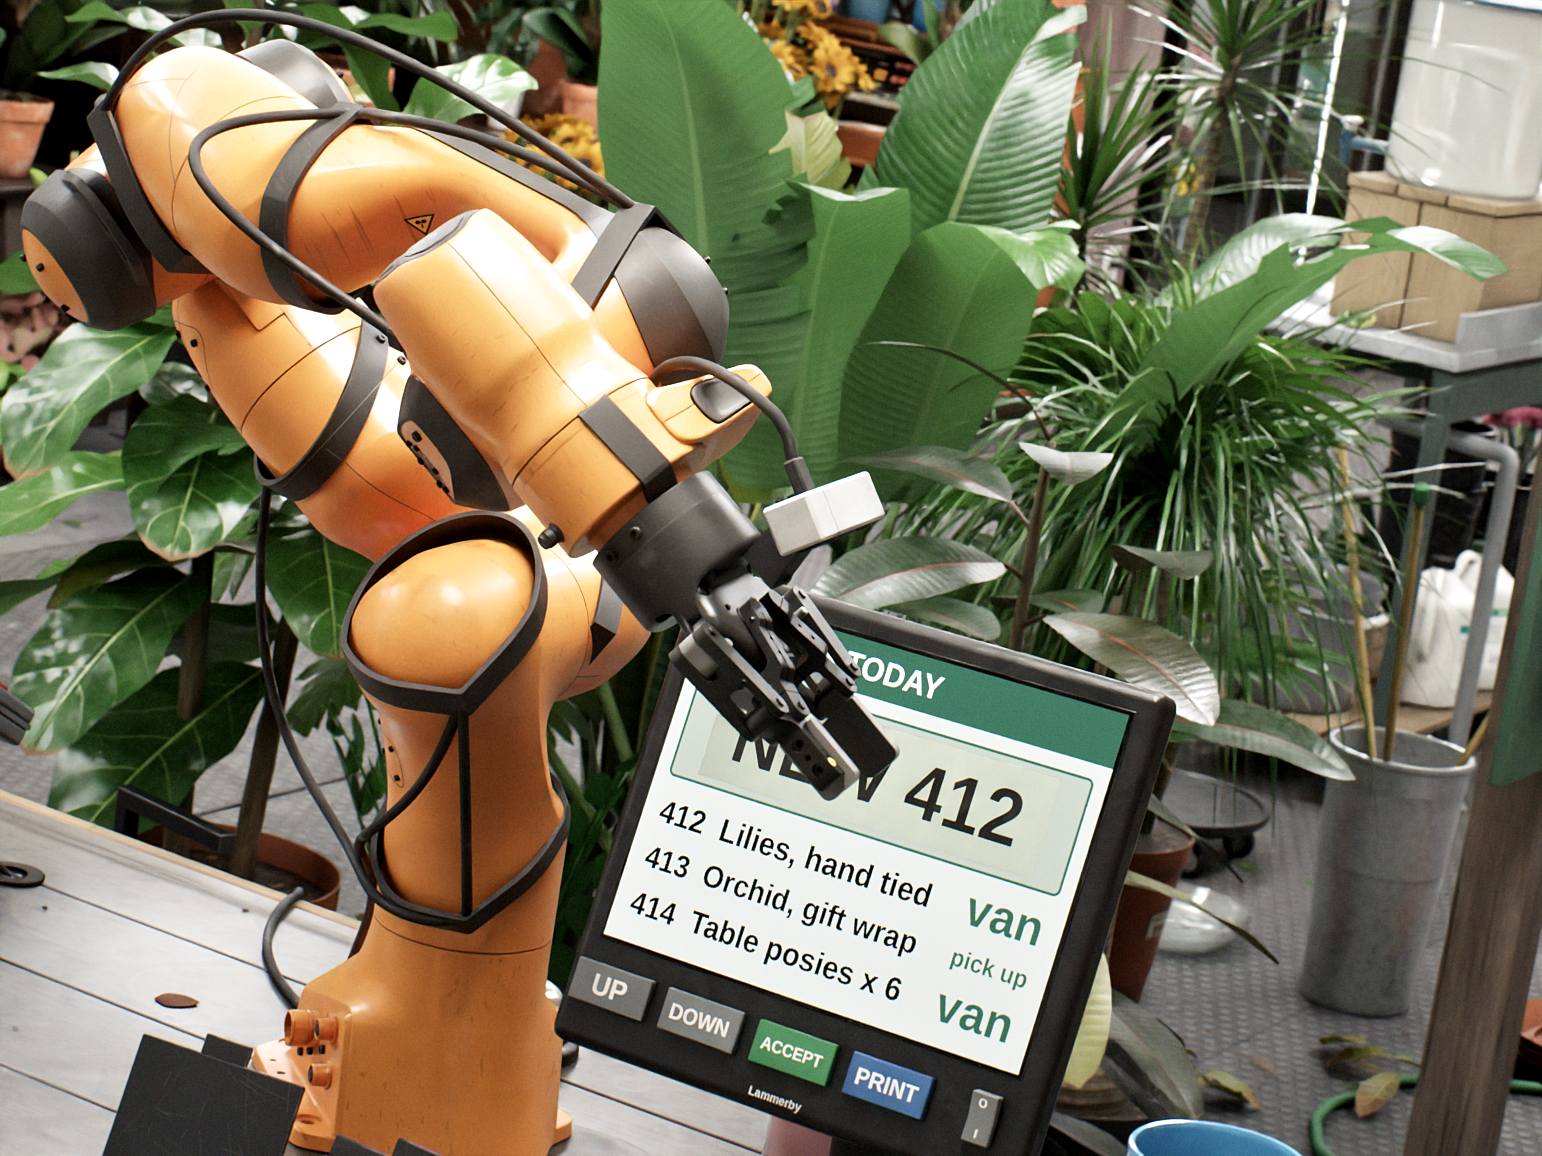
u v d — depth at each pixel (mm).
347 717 6712
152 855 2932
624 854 2262
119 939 2734
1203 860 6562
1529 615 4545
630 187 4517
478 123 9619
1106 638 3926
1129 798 2145
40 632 4491
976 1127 2123
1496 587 7230
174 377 4728
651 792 2264
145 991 2641
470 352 2001
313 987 2509
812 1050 2177
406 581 2323
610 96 4459
